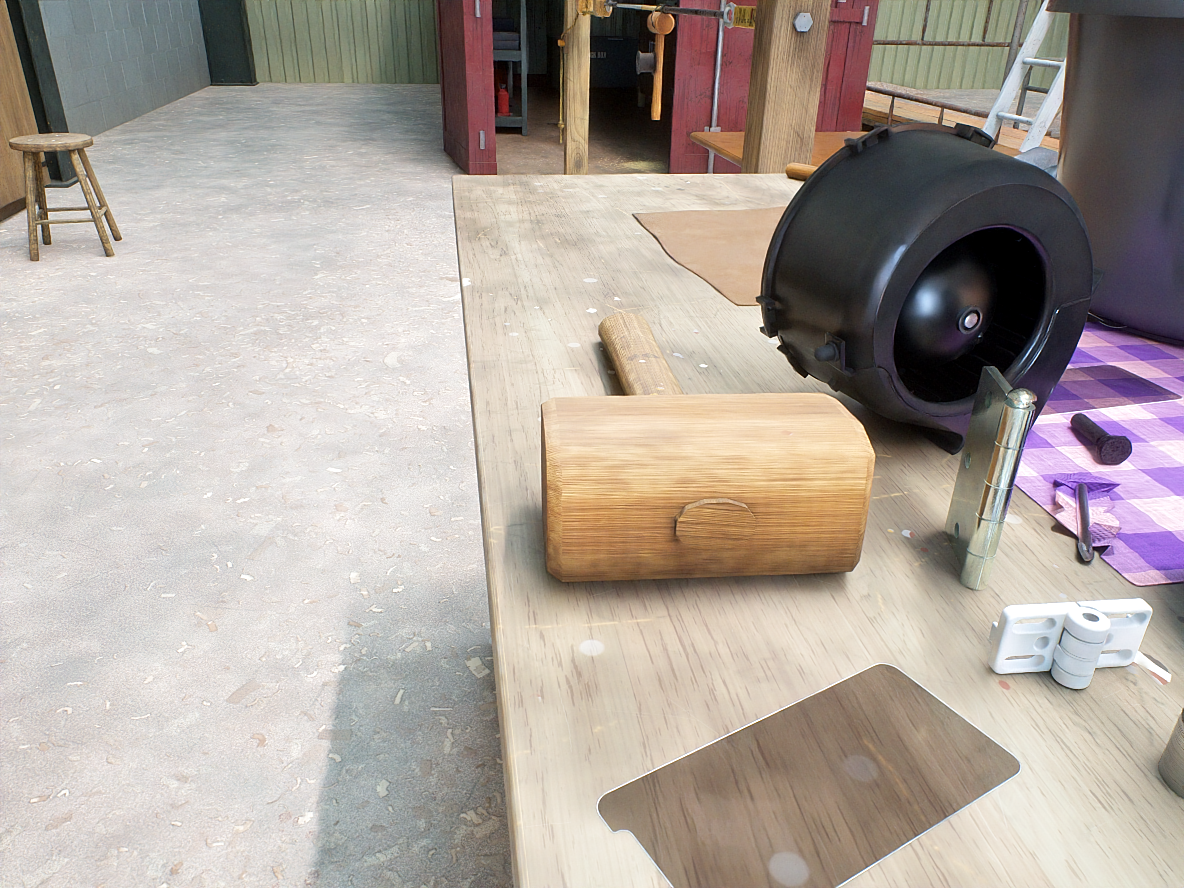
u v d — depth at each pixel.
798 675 0.348
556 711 0.328
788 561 0.387
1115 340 0.701
